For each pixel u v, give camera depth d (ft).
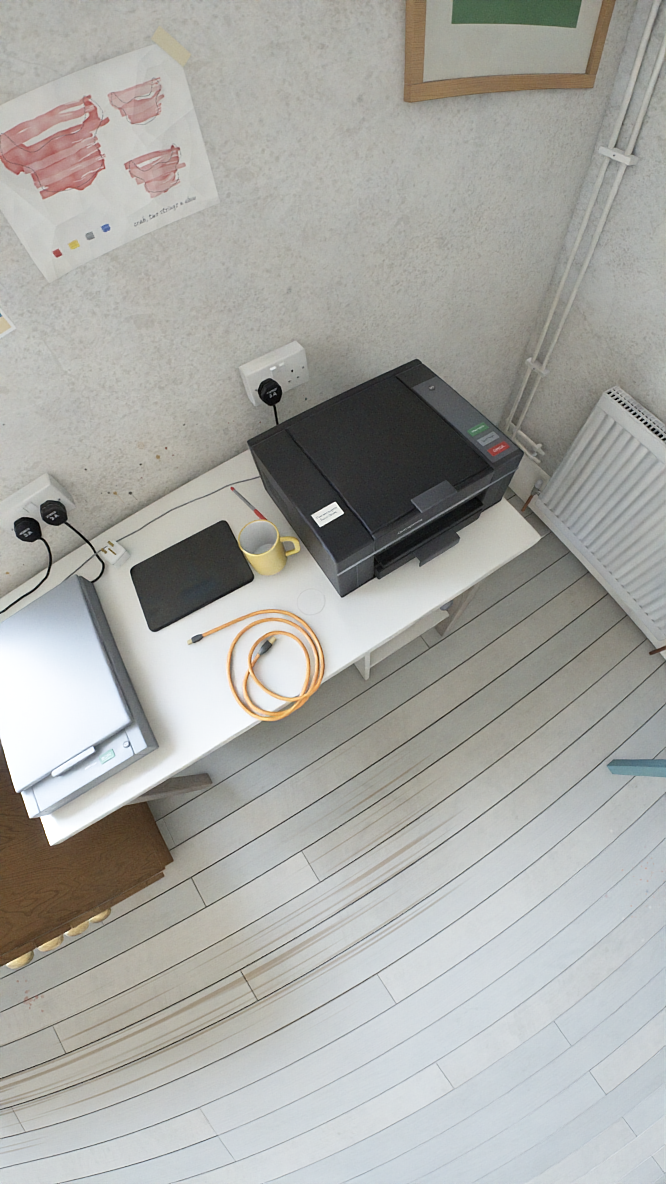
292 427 2.469
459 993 3.526
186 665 2.505
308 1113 3.146
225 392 2.657
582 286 3.100
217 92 1.262
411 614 2.522
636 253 2.543
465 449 2.314
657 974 3.369
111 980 3.732
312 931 3.862
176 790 3.593
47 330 1.724
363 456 2.342
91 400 2.162
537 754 4.353
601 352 3.344
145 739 2.206
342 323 2.681
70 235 1.450
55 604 2.494
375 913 3.891
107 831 3.456
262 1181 2.840
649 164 2.048
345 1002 3.575
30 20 0.763
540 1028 3.311
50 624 2.444
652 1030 3.148
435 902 3.889
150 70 1.084
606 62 1.677
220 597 2.643
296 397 3.044
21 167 1.143
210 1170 2.901
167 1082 3.302
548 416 4.377
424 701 4.673
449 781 4.331
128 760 2.187
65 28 0.833
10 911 2.074
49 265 1.496
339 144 1.673
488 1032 3.351
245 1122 3.122
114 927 3.950
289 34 1.164
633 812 4.019
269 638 2.532
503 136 1.961
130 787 2.252
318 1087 3.250
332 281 2.362
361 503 2.221
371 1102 3.161
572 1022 3.297
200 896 4.054
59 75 0.955
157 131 1.288
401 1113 3.096
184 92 1.207
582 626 4.845
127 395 2.271
